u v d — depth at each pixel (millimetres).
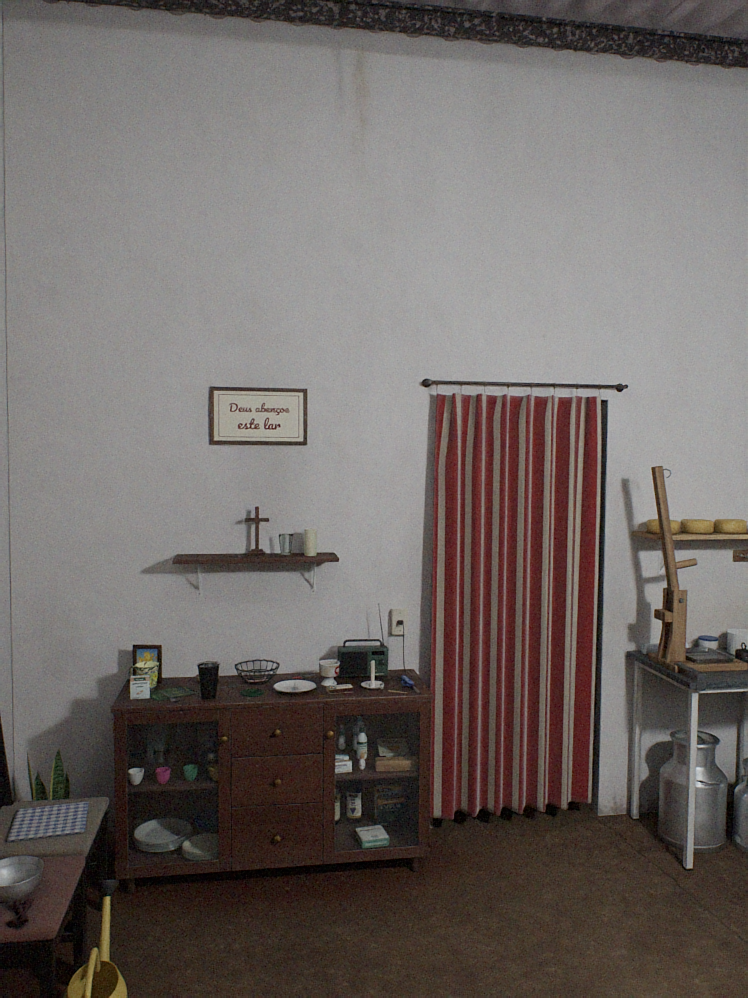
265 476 3617
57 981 2676
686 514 3967
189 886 3286
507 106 3709
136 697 3238
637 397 3891
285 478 3632
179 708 3163
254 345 3578
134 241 3470
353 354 3653
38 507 3463
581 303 3819
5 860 2459
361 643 3731
